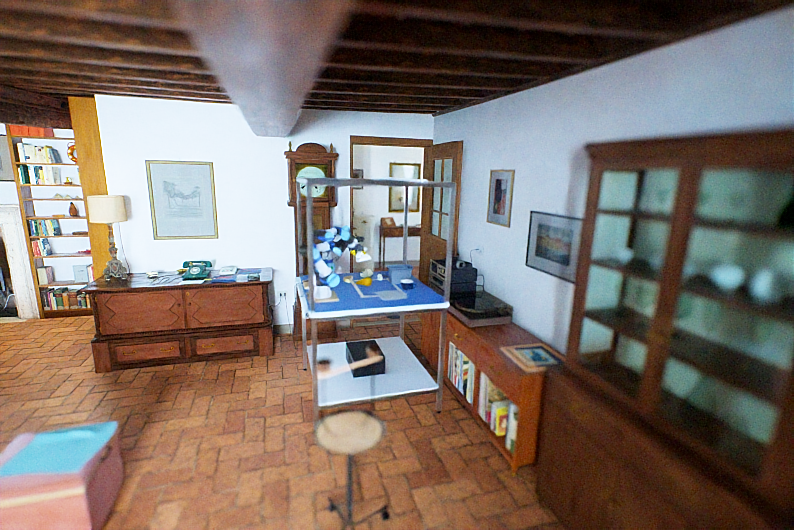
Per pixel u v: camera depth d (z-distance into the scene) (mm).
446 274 2804
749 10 1463
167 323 3601
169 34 1906
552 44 2035
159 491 2249
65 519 1819
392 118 4292
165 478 2345
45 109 3817
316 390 2702
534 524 2099
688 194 1405
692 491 1354
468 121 3651
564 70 2406
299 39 831
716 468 1351
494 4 1476
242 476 2375
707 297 1360
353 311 2645
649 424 1584
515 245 3012
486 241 3427
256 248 4179
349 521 1971
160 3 1529
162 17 1541
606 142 1706
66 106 4088
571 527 1941
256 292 3773
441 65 2313
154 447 2601
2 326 4459
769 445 1201
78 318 4748
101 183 3668
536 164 2732
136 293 3476
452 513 2154
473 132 3568
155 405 3058
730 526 1242
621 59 2023
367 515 2128
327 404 2750
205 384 3374
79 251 4802
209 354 3747
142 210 3799
